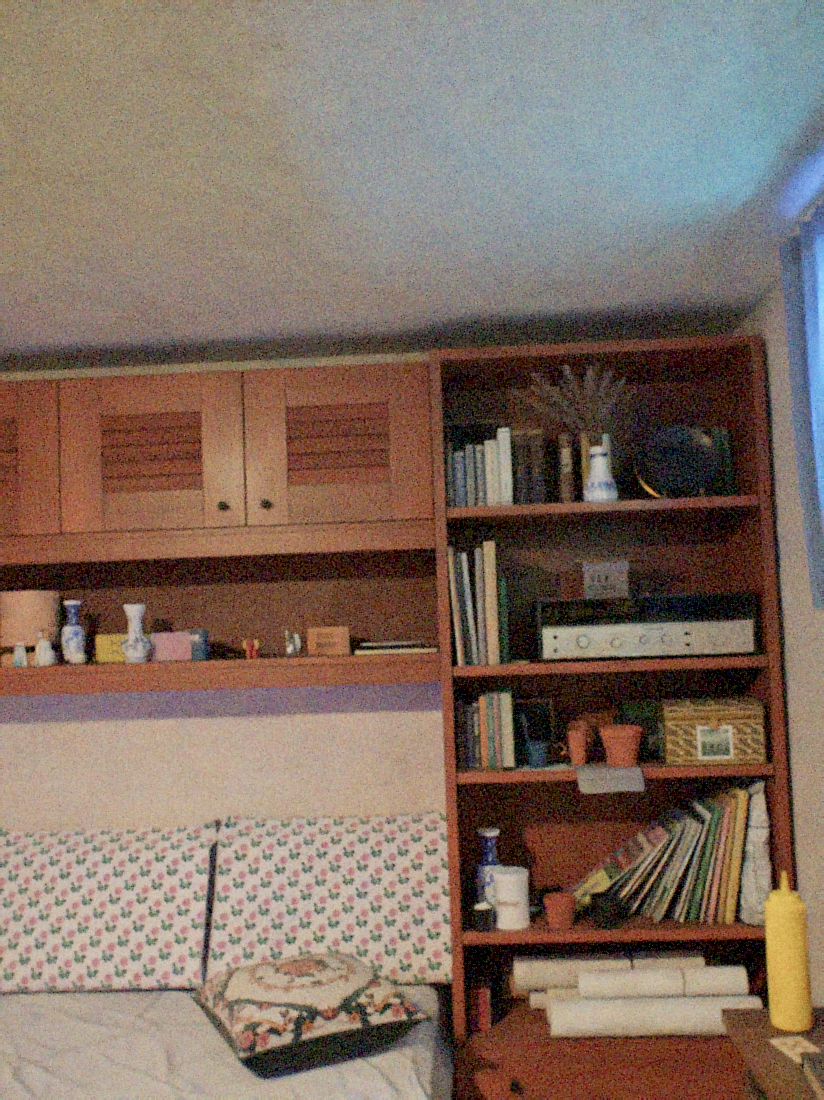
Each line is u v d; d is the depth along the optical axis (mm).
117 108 1603
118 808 3115
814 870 2496
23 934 2834
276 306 2637
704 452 2870
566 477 2896
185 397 2852
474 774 2664
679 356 2782
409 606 3095
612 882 2730
